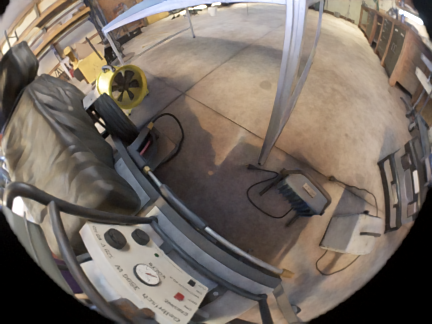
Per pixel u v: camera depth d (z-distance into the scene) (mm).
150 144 575
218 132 855
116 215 215
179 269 185
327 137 665
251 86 1074
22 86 163
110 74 920
